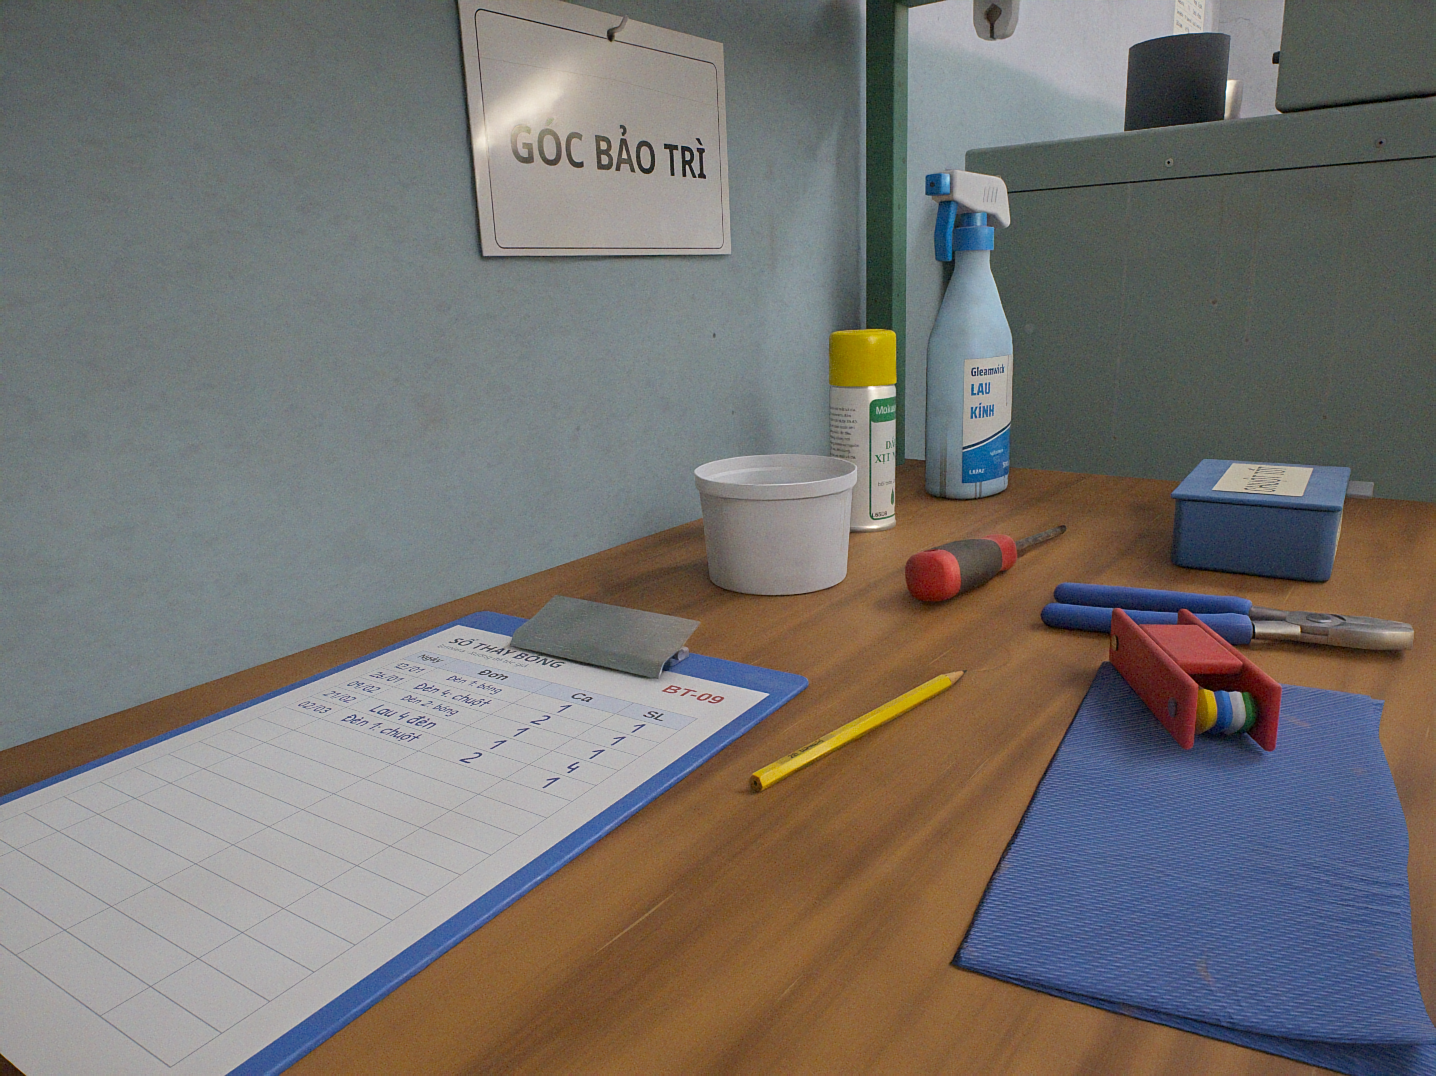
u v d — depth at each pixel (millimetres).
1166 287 999
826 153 933
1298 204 917
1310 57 888
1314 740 406
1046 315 1077
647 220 741
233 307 513
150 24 467
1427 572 621
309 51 529
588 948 299
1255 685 400
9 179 431
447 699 478
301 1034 265
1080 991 271
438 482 628
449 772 405
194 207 492
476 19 602
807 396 957
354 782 400
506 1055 259
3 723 453
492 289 643
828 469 684
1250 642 519
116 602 485
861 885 325
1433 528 720
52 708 469
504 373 660
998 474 872
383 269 579
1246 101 2001
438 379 619
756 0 823
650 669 492
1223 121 940
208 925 312
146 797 394
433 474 624
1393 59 853
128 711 486
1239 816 353
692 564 700
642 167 730
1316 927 293
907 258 1083
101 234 461
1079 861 330
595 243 701
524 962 294
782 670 505
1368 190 883
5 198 430
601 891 327
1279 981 271
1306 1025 254
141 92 467
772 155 866
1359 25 862
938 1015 267
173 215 485
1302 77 894
